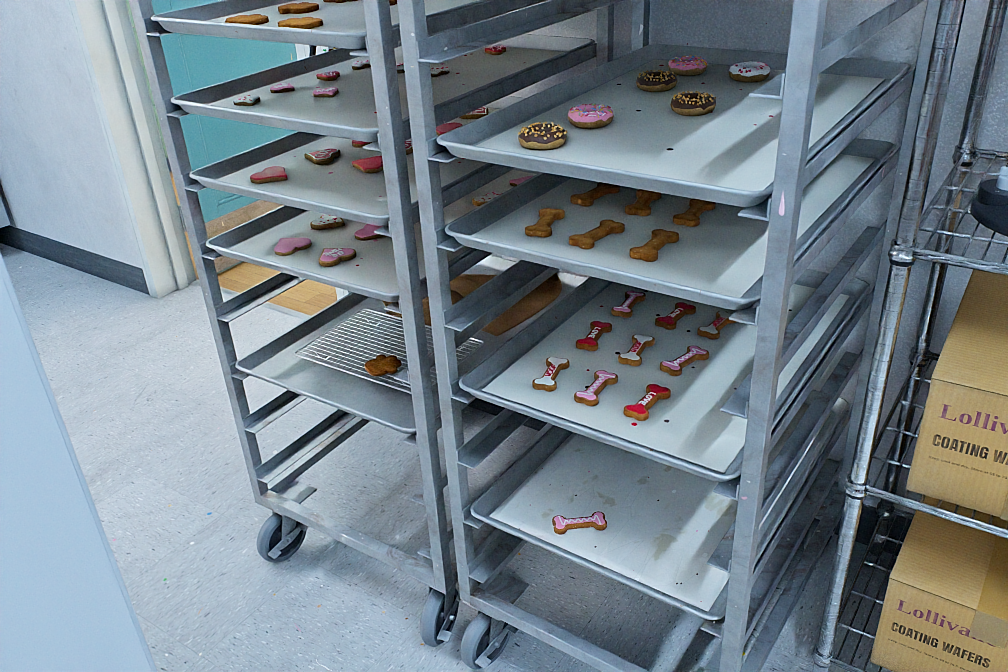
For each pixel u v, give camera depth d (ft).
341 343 5.707
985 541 4.584
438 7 4.626
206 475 7.266
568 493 4.993
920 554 4.528
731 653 4.073
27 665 1.926
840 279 4.262
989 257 4.869
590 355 4.684
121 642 2.132
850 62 4.631
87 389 8.567
